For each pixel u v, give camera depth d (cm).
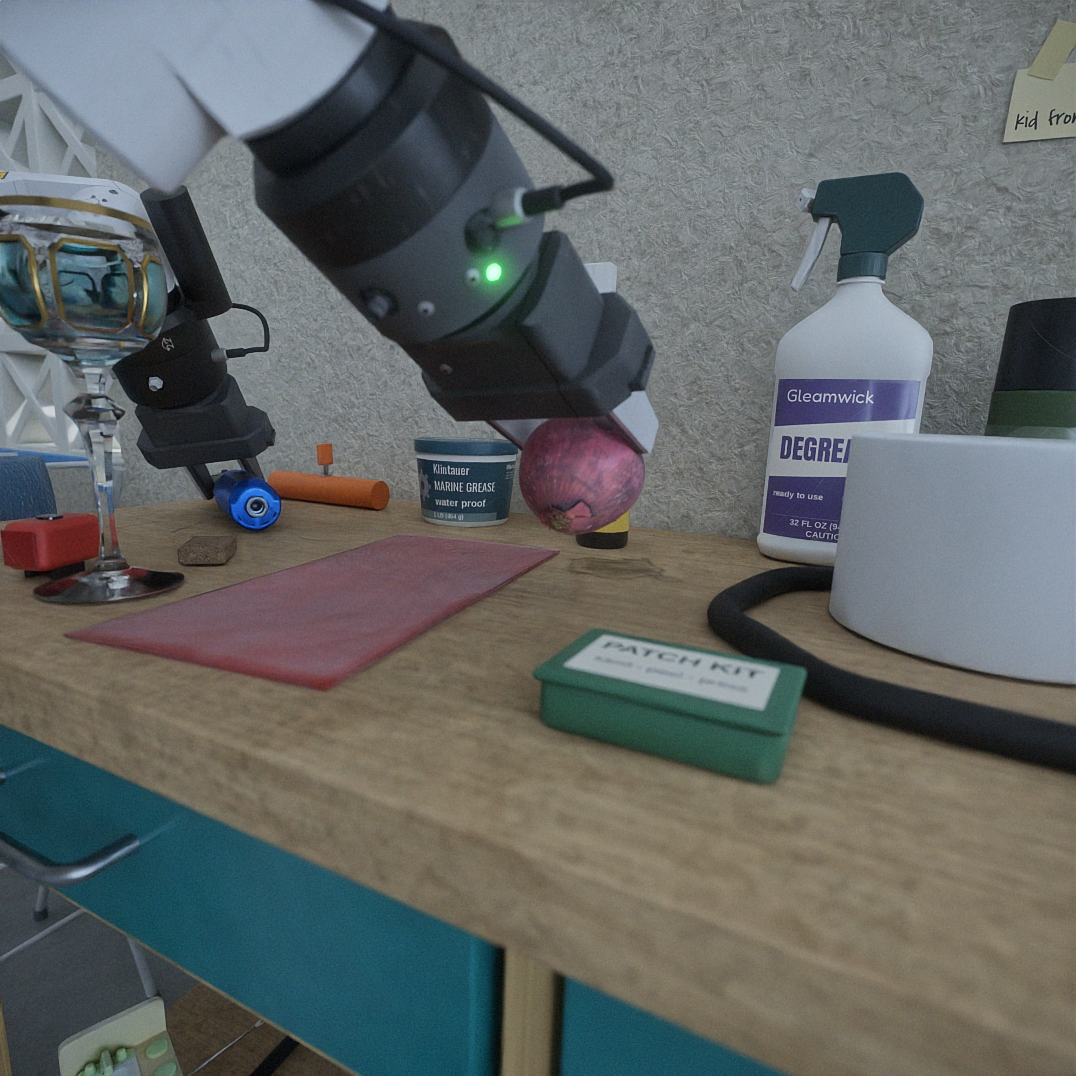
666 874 16.8
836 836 18.6
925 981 13.8
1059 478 28.3
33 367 124.8
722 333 62.7
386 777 20.7
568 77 65.4
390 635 32.4
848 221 49.1
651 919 16.2
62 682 27.0
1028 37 49.6
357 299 25.5
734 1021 15.6
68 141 105.0
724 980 15.6
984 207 52.3
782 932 15.0
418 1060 25.6
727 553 56.9
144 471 105.3
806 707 26.9
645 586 44.9
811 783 21.2
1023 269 51.9
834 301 50.2
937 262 54.3
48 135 108.9
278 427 90.6
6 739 36.7
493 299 25.3
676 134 61.8
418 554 50.6
